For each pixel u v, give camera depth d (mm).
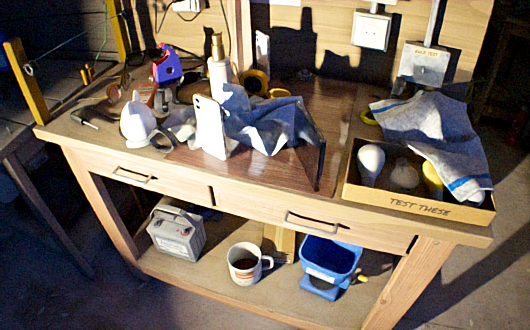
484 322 1197
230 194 742
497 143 2157
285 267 1275
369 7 814
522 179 1860
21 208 1495
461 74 832
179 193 813
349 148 728
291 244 1252
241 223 1448
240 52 942
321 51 951
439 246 639
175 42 1100
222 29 1010
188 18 1021
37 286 1378
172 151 732
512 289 1295
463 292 1324
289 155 712
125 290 1397
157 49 1081
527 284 1300
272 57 1020
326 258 1188
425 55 794
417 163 677
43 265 1474
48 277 1422
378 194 575
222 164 695
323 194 624
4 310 1256
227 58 761
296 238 1380
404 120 701
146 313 1315
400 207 579
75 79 1155
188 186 779
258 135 678
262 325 1281
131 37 1145
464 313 1245
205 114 649
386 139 724
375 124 794
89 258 1382
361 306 1131
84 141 775
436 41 803
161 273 1277
